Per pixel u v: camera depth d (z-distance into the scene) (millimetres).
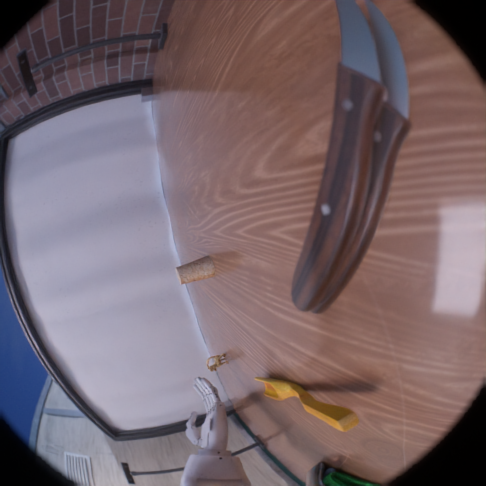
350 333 86
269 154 116
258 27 76
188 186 297
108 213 492
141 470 247
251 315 201
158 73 367
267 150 117
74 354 413
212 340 464
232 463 132
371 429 56
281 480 219
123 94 453
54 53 267
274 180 120
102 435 399
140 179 531
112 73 638
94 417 357
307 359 125
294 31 59
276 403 199
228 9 85
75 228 442
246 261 182
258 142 122
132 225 513
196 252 349
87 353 438
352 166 51
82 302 446
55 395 551
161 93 361
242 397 380
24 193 342
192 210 306
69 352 403
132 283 515
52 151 385
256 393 266
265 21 68
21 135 302
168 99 310
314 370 118
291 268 125
